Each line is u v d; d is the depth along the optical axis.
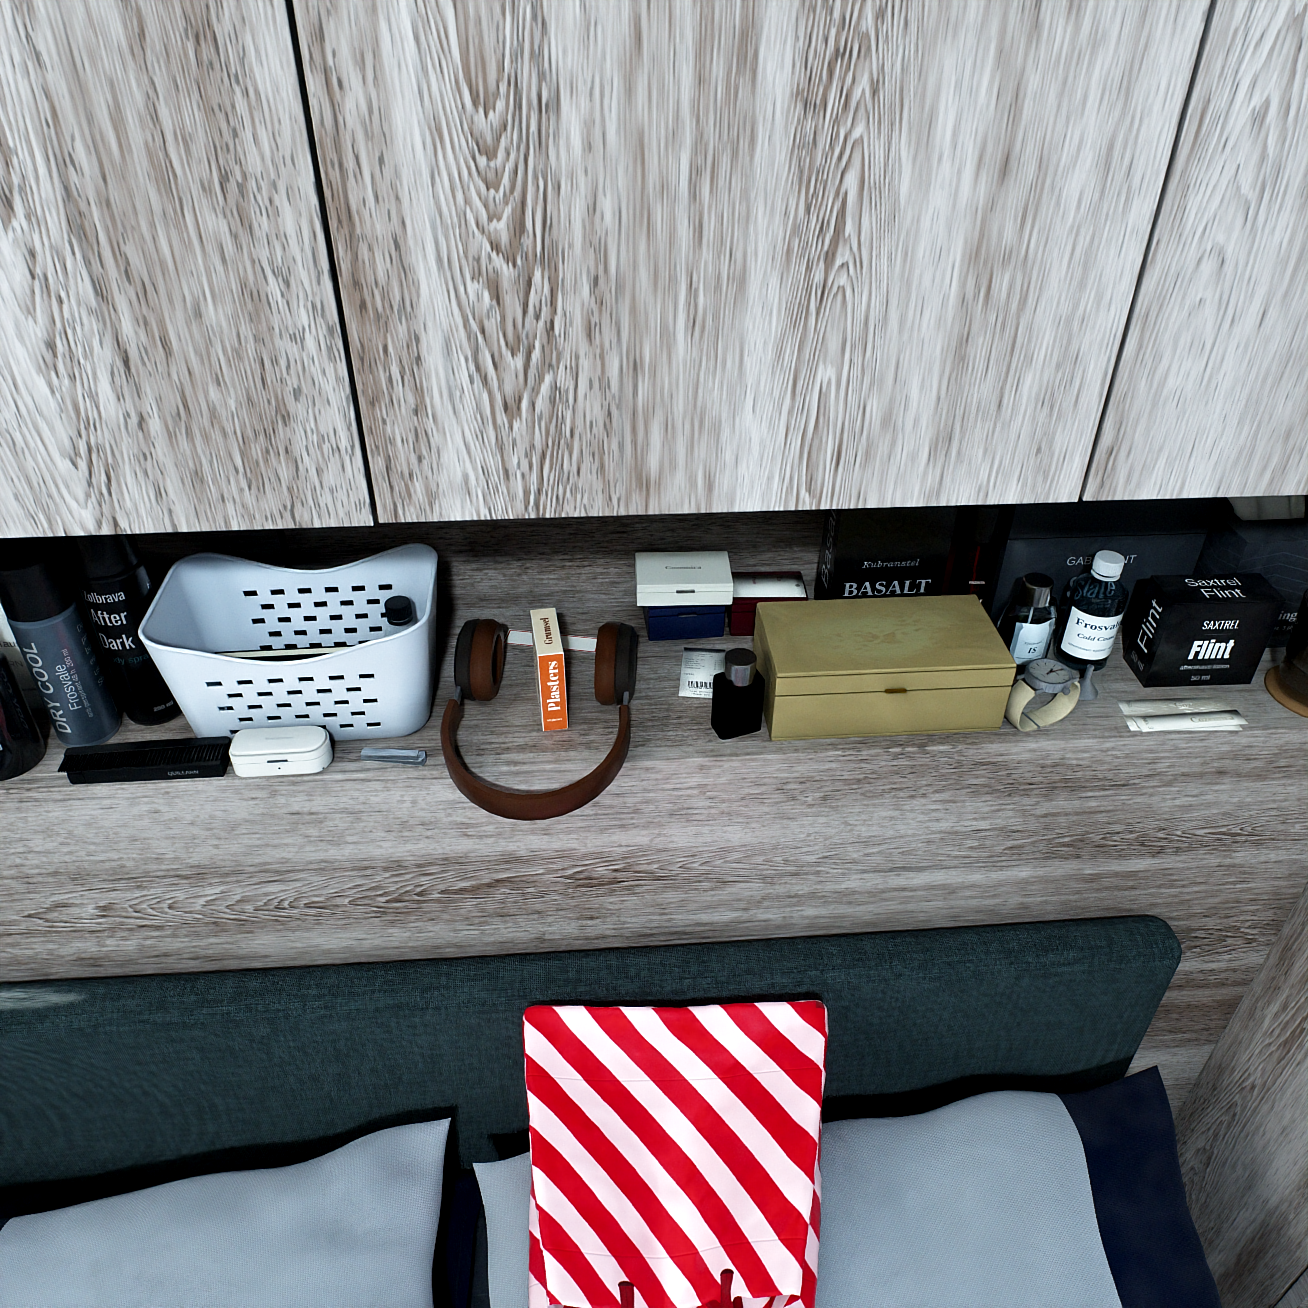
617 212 0.509
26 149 0.471
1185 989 1.140
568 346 0.546
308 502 0.587
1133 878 1.019
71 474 0.565
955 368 0.571
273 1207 0.884
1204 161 0.516
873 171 0.507
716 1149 0.855
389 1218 0.891
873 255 0.531
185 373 0.538
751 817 0.925
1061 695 0.929
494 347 0.543
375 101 0.472
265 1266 0.853
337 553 1.003
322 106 0.471
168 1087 0.985
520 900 0.965
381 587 1.021
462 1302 0.984
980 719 0.900
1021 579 1.001
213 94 0.464
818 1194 0.878
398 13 0.452
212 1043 0.950
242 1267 0.850
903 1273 0.863
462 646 0.903
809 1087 0.860
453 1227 1.027
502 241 0.512
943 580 0.984
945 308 0.551
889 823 0.944
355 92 0.469
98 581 0.816
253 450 0.566
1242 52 0.488
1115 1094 0.981
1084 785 0.936
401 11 0.452
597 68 0.471
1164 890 1.035
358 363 0.542
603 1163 0.849
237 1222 0.872
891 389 0.575
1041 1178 0.905
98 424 0.550
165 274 0.508
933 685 0.873
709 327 0.547
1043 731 0.911
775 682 0.859
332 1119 1.038
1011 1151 0.919
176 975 0.965
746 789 0.904
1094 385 0.584
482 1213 1.102
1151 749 0.916
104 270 0.505
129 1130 1.022
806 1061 0.878
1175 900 1.046
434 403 0.559
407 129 0.480
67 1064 0.952
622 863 0.946
